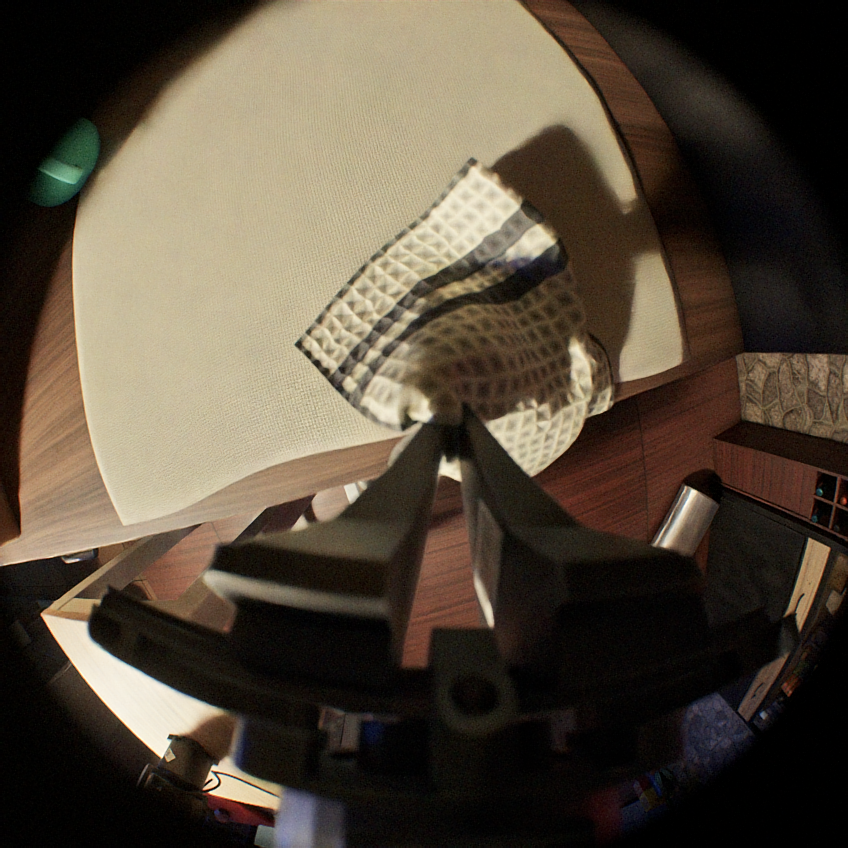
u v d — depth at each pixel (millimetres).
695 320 156
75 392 143
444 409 96
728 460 1059
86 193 118
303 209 138
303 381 150
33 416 141
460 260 139
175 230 133
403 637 74
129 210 127
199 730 206
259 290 143
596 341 151
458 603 1180
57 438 146
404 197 139
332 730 910
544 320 133
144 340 142
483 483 79
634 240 146
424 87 128
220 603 250
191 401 149
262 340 147
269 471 157
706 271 152
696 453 1147
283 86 122
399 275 140
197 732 207
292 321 146
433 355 101
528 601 50
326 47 117
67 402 143
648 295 151
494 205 114
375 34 116
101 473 150
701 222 146
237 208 134
